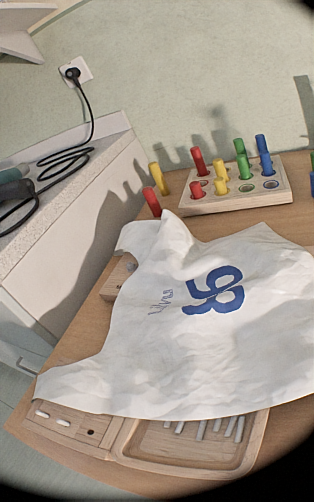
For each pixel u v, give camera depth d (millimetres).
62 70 663
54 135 836
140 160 732
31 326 389
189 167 729
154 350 280
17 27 541
